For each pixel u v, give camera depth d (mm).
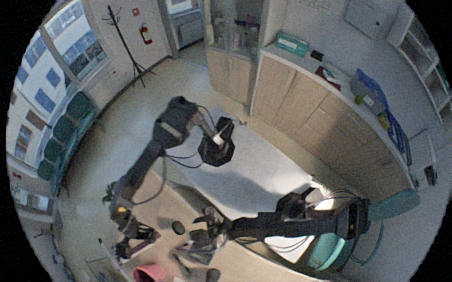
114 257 311
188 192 998
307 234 210
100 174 1213
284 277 332
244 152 705
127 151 1378
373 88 453
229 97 1722
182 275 340
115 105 1763
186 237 430
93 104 1386
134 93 1855
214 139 531
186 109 282
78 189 1045
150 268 277
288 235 226
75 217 806
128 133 1494
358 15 235
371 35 273
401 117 431
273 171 660
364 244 615
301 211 456
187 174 651
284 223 245
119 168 1274
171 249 398
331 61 757
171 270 346
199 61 2168
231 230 290
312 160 1342
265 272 355
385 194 668
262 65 893
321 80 647
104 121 1613
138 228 266
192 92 1776
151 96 1782
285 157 692
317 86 719
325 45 681
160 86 1878
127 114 1645
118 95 1823
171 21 1661
